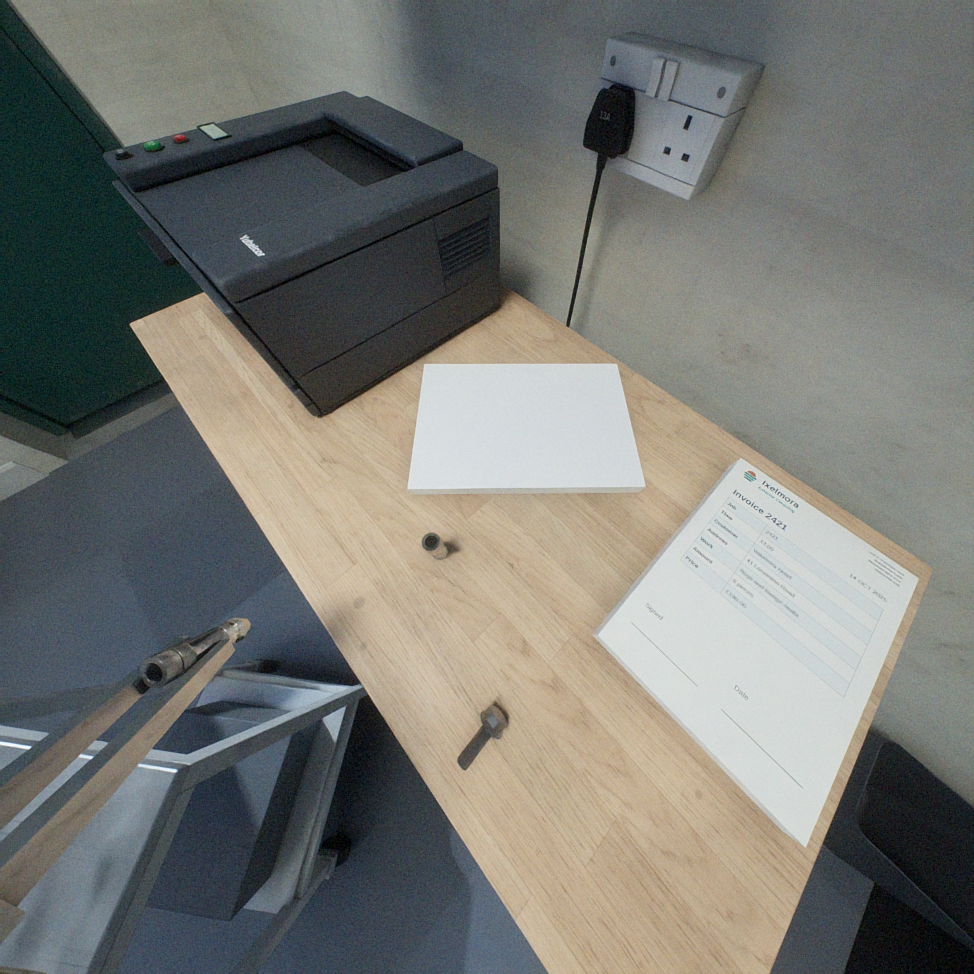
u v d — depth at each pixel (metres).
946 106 0.228
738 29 0.270
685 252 0.402
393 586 0.345
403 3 0.462
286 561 0.355
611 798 0.270
